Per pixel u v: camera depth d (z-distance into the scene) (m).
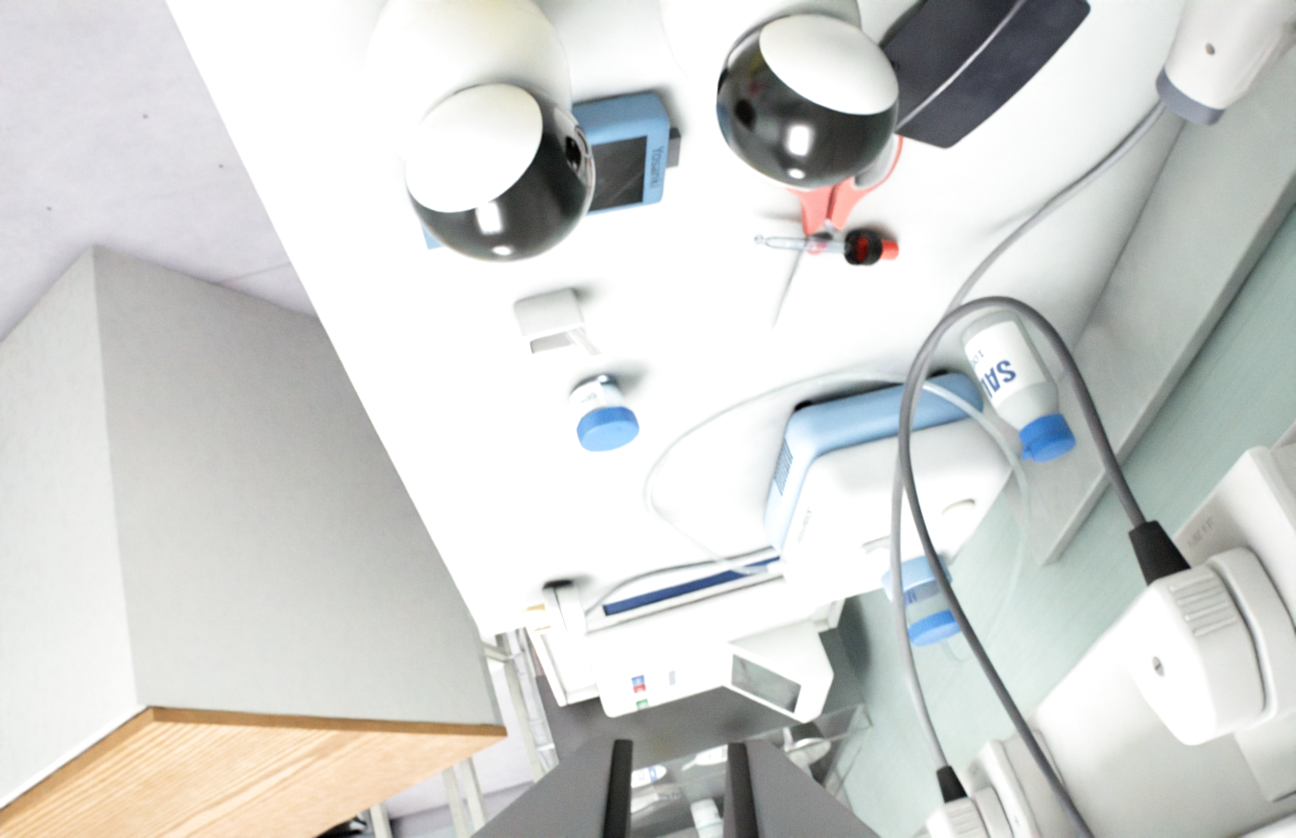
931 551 0.418
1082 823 0.374
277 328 1.996
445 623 1.924
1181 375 0.842
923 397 0.898
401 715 1.743
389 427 0.773
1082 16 0.535
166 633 1.506
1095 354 0.928
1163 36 0.643
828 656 1.943
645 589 1.157
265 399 1.883
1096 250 0.833
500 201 0.424
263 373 1.911
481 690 1.903
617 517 0.994
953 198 0.727
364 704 1.700
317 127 0.533
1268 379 0.748
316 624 1.713
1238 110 0.665
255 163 0.541
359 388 0.725
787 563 0.996
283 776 1.752
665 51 0.554
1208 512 0.331
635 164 0.582
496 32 0.443
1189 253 0.760
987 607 1.406
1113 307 0.879
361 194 0.580
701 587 1.399
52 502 1.659
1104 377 0.925
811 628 1.519
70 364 1.717
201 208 1.775
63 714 1.520
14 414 1.801
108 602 1.506
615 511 0.983
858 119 0.440
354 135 0.544
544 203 0.430
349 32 0.492
